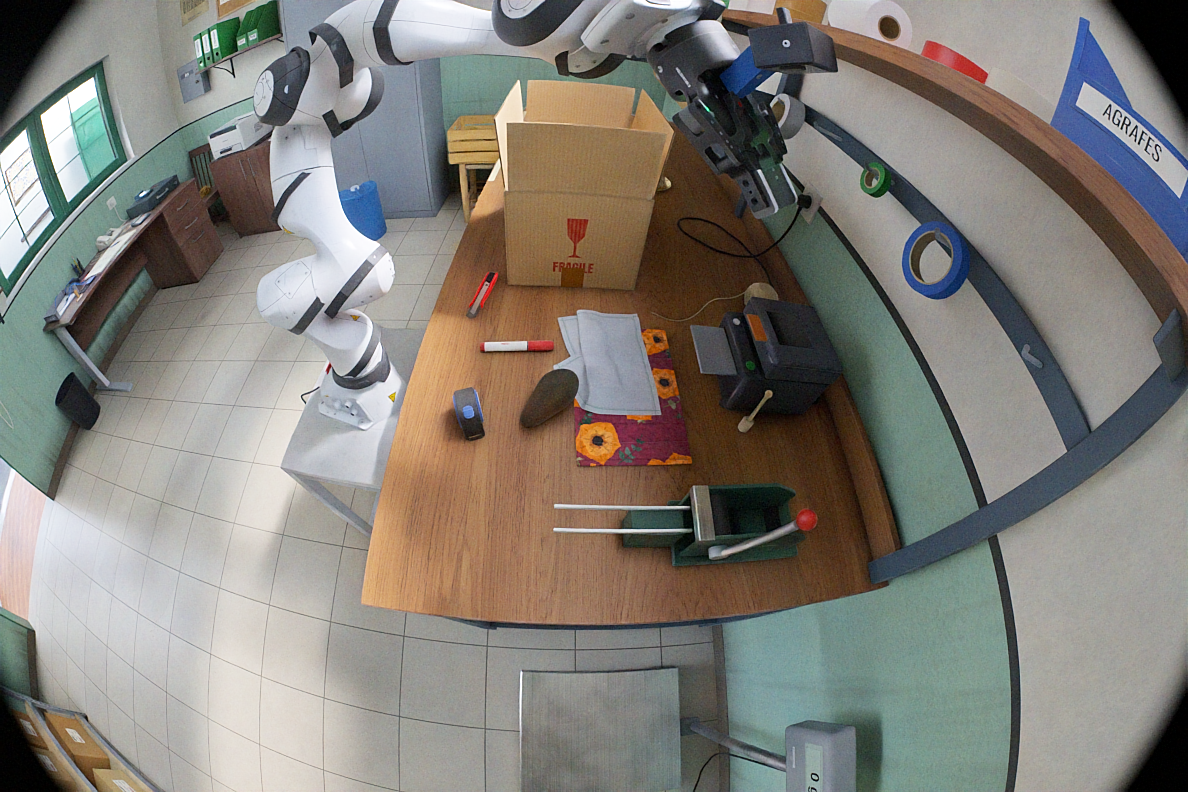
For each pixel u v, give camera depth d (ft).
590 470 2.007
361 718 3.096
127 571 3.011
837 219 2.393
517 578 1.666
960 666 1.100
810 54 0.546
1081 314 0.708
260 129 5.956
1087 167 0.225
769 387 2.084
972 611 1.150
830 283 2.554
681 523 1.667
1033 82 0.545
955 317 1.456
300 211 1.495
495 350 2.350
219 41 3.393
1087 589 0.554
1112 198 0.190
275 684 3.032
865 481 2.001
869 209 2.035
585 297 2.732
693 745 3.362
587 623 1.587
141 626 2.664
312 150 1.407
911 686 1.363
